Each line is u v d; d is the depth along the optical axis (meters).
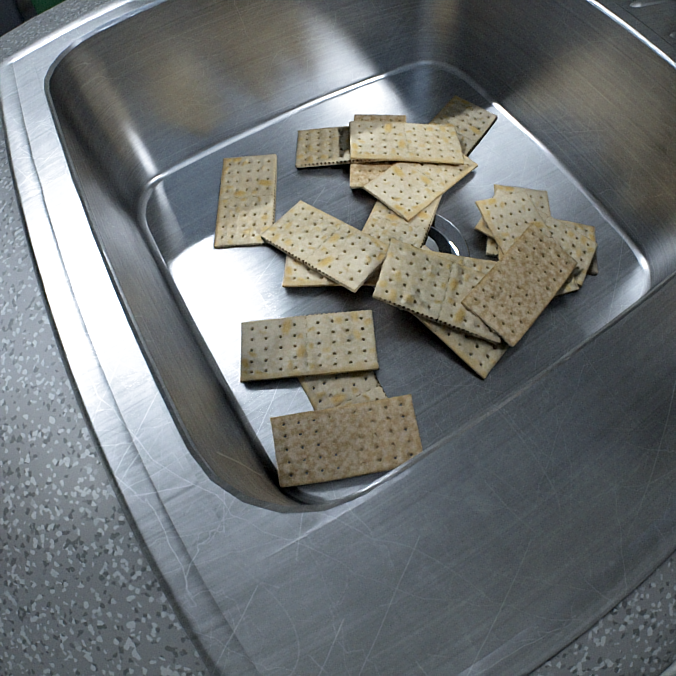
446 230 0.447
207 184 0.480
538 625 0.175
